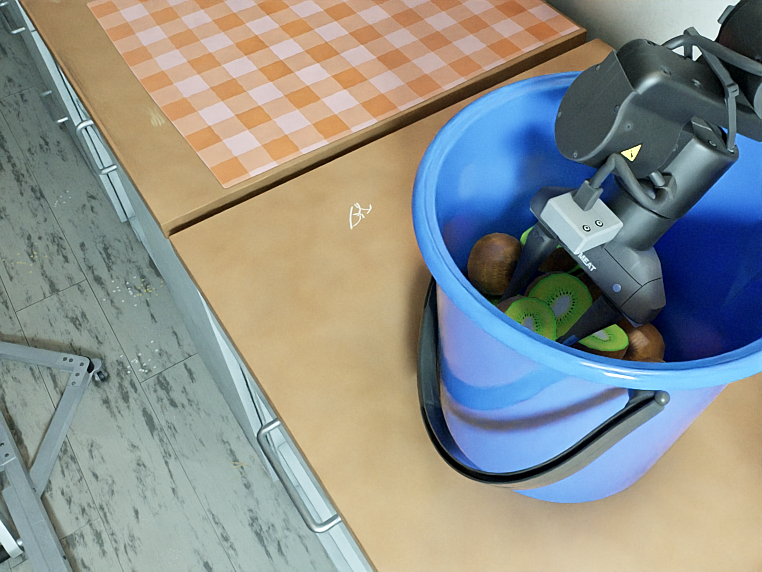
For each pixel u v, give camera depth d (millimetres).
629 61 393
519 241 623
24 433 1644
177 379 1721
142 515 1524
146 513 1526
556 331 560
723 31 405
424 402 602
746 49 386
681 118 404
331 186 847
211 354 1279
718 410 662
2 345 1700
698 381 384
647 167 419
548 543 593
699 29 884
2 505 1543
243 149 888
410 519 607
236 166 870
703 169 429
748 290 530
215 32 1039
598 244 442
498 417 523
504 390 485
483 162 559
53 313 1846
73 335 1804
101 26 1056
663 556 585
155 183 857
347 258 781
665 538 593
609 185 469
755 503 609
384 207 825
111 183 1852
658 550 588
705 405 484
